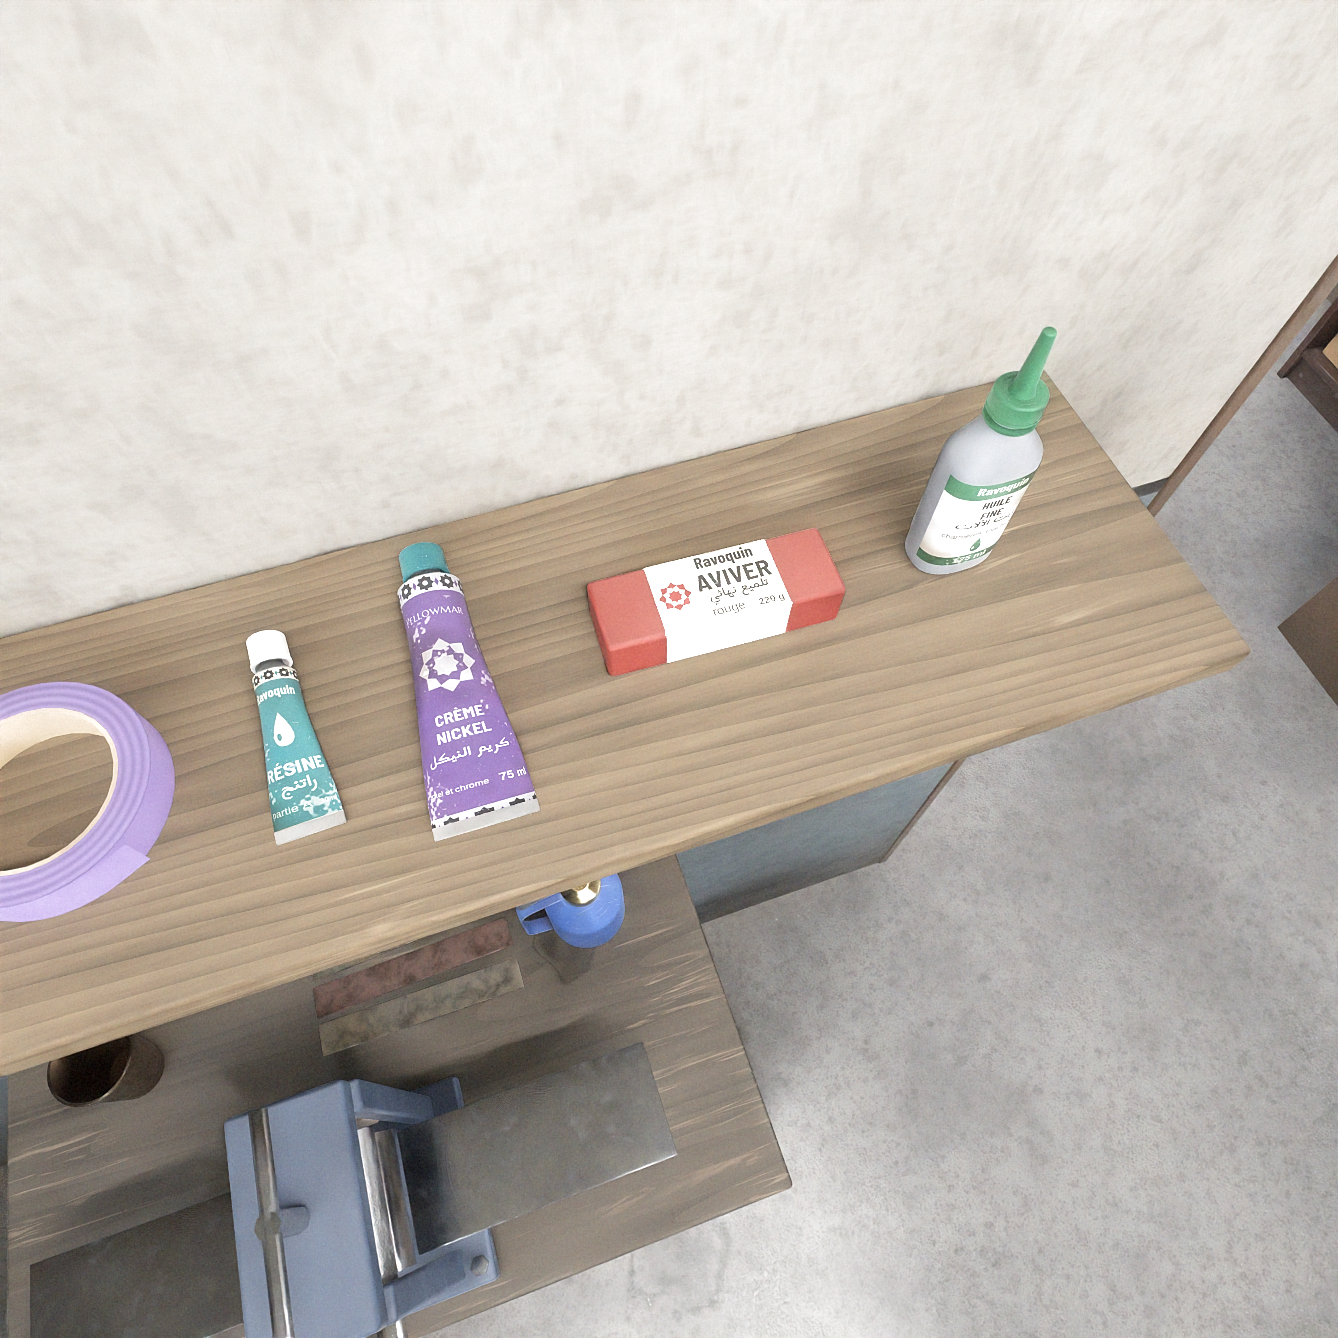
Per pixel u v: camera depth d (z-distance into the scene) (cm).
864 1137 153.9
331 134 31.7
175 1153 83.2
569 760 43.7
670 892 95.0
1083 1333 141.3
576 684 45.7
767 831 129.9
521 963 91.4
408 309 38.7
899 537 50.2
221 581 48.4
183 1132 84.0
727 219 40.1
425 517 50.1
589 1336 140.5
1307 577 209.2
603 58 32.6
